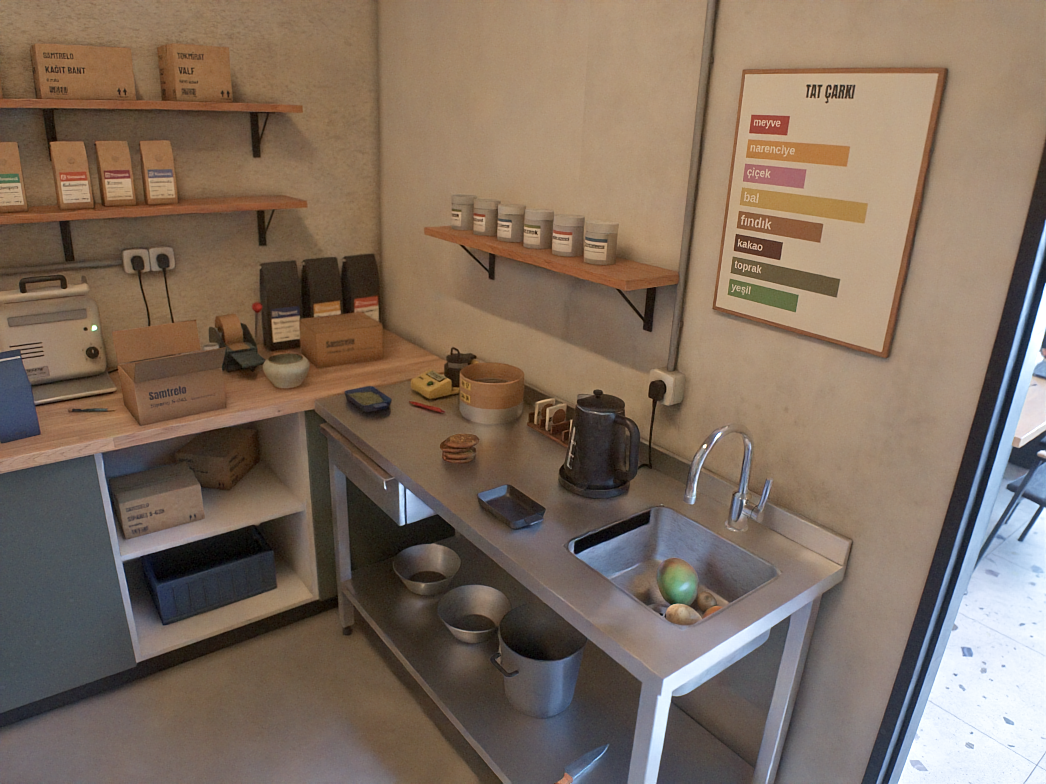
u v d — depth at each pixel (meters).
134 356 2.123
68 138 2.175
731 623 1.301
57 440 1.891
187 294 2.545
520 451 1.957
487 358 2.467
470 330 2.522
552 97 1.966
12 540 1.865
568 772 1.737
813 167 1.383
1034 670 2.461
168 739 2.057
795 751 1.692
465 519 1.611
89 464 1.934
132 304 2.442
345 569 2.439
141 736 2.060
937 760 2.085
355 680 2.333
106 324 2.409
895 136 1.245
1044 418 2.784
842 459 1.464
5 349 2.109
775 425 1.582
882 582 1.437
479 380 2.236
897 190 1.261
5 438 1.857
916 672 1.416
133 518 2.170
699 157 1.601
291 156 2.621
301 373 2.303
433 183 2.542
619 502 1.713
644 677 1.199
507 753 1.796
